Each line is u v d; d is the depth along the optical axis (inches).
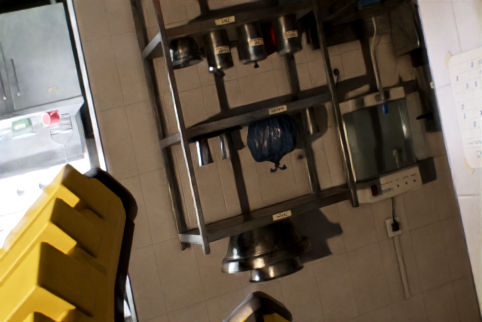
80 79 247.94
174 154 142.78
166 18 143.79
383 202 156.47
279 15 131.43
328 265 151.67
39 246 4.89
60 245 5.19
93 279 5.07
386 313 155.23
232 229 125.14
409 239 157.93
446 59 87.44
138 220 139.87
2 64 200.02
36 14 203.59
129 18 141.49
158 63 142.79
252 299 6.78
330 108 153.79
